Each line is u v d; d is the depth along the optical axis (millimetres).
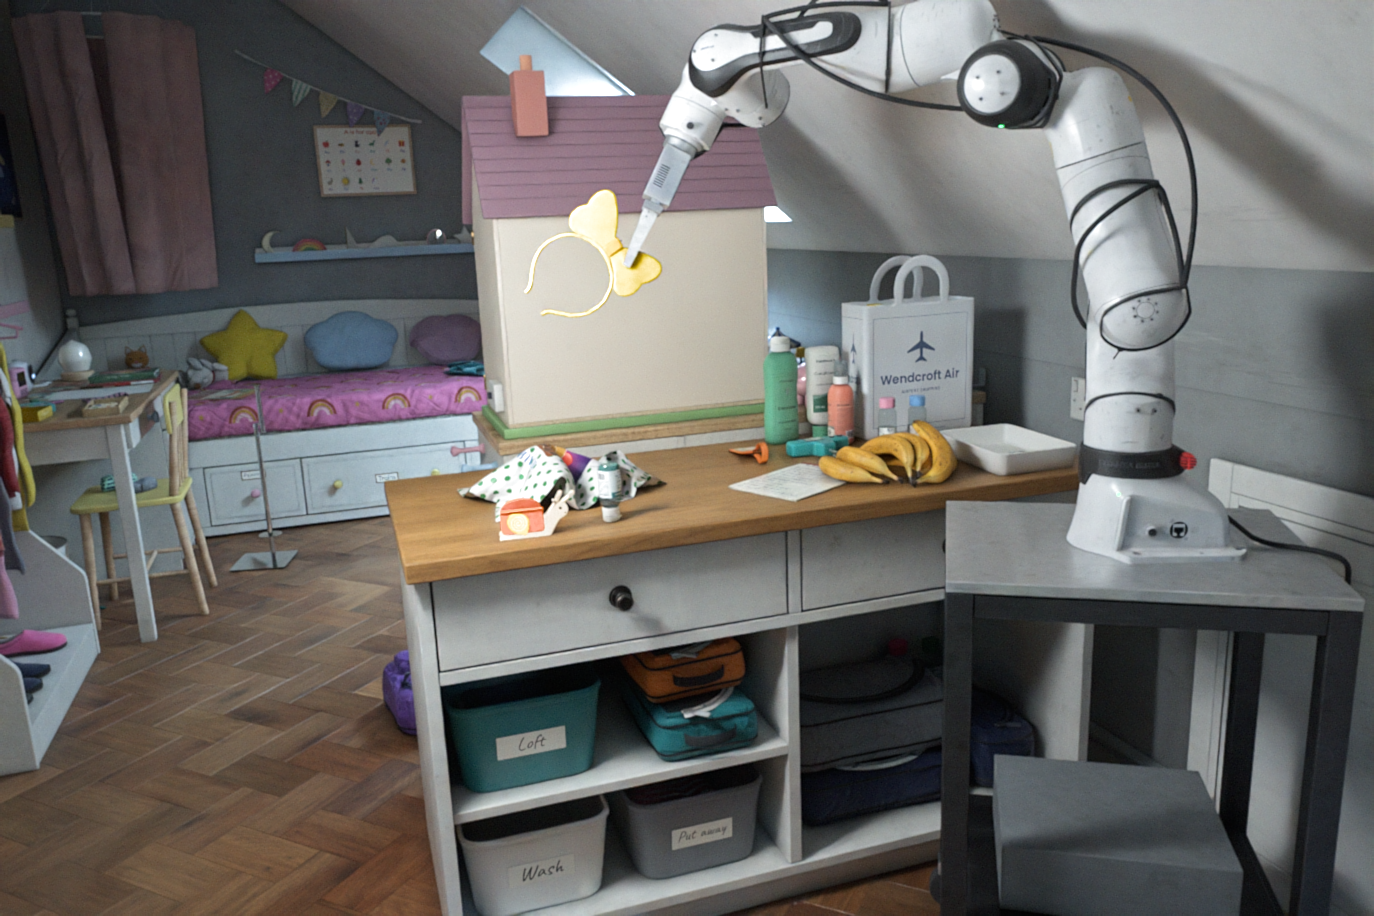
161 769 2416
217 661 3015
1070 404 2178
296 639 3152
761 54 1441
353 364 4980
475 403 4467
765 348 2204
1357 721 1601
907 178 2241
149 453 3693
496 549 1509
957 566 1381
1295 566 1328
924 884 1892
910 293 2722
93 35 4589
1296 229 1529
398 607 3382
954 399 2165
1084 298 2096
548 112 2073
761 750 1762
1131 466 1368
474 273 5313
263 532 4293
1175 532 1375
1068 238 2032
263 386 4614
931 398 2145
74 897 1959
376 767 2384
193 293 4922
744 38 1462
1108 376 1388
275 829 2154
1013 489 1761
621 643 1624
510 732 1642
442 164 5157
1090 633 1918
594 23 2522
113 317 4837
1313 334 1615
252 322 4894
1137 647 2068
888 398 2013
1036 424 2292
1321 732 1259
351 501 4372
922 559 1770
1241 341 1745
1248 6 1173
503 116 2043
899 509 1698
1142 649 2055
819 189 2661
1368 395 1539
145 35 4017
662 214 2075
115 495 3340
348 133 4981
